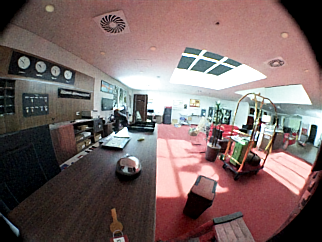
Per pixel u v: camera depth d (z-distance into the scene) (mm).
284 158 1154
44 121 1091
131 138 537
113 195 154
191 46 1423
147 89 6595
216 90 4448
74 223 67
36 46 514
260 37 475
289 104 1883
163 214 777
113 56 1969
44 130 190
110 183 188
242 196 778
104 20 777
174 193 1112
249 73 1997
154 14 761
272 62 737
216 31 840
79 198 121
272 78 1208
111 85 3804
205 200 585
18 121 545
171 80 4304
